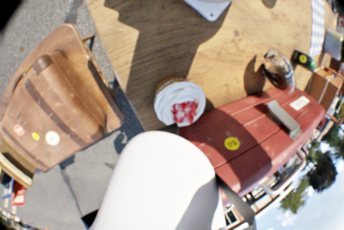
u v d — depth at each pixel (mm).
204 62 163
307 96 209
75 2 298
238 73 195
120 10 83
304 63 182
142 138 51
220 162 151
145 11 94
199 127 198
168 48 134
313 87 331
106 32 94
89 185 1441
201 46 145
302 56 179
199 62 160
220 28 132
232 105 224
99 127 353
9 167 154
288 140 148
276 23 139
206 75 178
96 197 1744
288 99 212
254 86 232
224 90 210
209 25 126
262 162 137
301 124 160
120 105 915
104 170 1340
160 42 126
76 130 300
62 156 328
